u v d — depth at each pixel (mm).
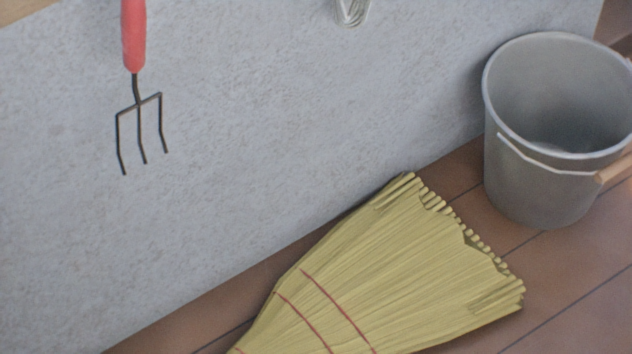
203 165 1980
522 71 2308
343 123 2133
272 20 1862
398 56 2106
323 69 2008
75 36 1650
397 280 2193
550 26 2330
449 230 2252
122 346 2142
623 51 2532
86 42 1668
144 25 1617
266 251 2240
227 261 2187
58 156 1773
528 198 2254
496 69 2254
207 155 1971
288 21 1884
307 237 2280
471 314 2180
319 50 1972
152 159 1898
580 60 2297
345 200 2288
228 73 1878
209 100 1891
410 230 2247
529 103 2360
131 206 1938
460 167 2382
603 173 2152
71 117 1740
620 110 2278
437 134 2333
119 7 1664
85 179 1837
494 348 2185
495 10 2190
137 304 2109
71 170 1807
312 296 2168
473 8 2147
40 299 1948
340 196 2270
